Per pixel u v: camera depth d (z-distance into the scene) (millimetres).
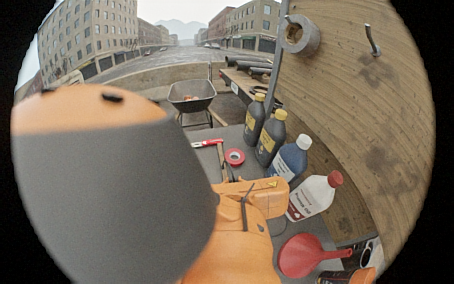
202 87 2012
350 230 207
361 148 159
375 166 115
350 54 134
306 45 205
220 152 476
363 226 151
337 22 118
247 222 94
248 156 496
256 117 433
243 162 472
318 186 199
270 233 266
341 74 182
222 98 2819
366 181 135
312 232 241
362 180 147
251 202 155
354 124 177
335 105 226
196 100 1411
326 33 169
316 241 178
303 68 301
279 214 153
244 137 561
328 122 258
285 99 426
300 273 122
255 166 459
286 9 238
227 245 68
